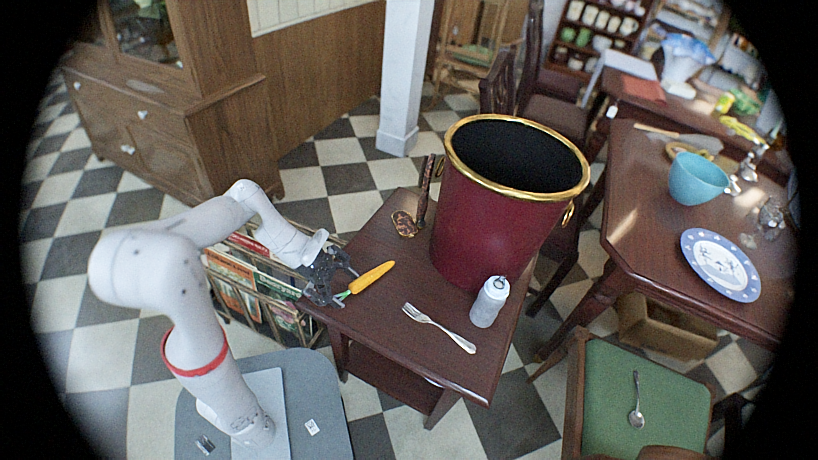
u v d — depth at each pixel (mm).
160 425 1058
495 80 1064
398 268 894
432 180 2185
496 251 728
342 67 2370
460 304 837
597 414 808
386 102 2119
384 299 824
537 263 1782
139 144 1523
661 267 806
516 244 709
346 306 800
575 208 1386
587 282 1726
